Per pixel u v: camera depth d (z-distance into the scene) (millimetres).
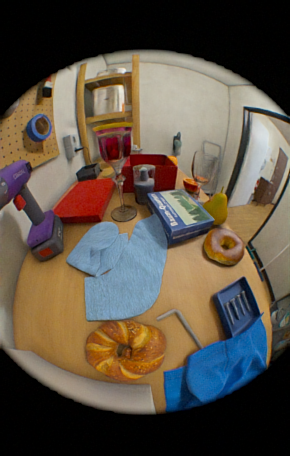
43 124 140
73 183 486
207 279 174
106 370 55
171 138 1283
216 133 1126
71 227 266
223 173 1588
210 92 498
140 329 108
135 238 237
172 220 212
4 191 57
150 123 1094
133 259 197
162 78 432
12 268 141
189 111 899
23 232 203
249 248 1195
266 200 1823
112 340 94
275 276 666
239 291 145
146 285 171
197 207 242
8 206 138
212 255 192
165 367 76
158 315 140
